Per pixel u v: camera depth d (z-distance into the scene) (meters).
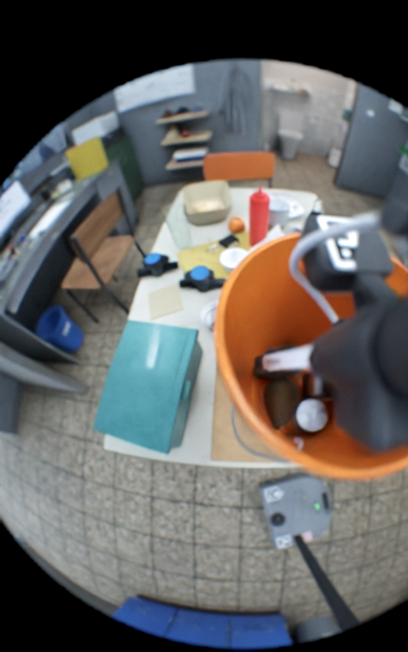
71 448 1.022
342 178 1.959
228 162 0.898
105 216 0.756
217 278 0.509
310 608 0.636
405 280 0.210
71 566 0.655
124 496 0.939
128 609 0.441
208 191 0.682
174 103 1.115
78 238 0.643
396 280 0.221
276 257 0.230
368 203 2.011
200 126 1.449
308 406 0.365
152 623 0.382
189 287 0.511
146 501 0.938
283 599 0.690
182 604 0.660
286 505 0.813
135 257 1.596
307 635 0.403
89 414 1.112
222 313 0.176
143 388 0.344
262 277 0.241
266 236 0.557
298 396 0.369
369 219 0.061
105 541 0.807
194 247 0.592
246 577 0.770
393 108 0.774
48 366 1.228
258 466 0.378
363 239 0.107
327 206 1.898
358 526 0.865
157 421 0.324
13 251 0.626
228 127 1.468
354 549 0.805
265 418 0.407
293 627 0.554
